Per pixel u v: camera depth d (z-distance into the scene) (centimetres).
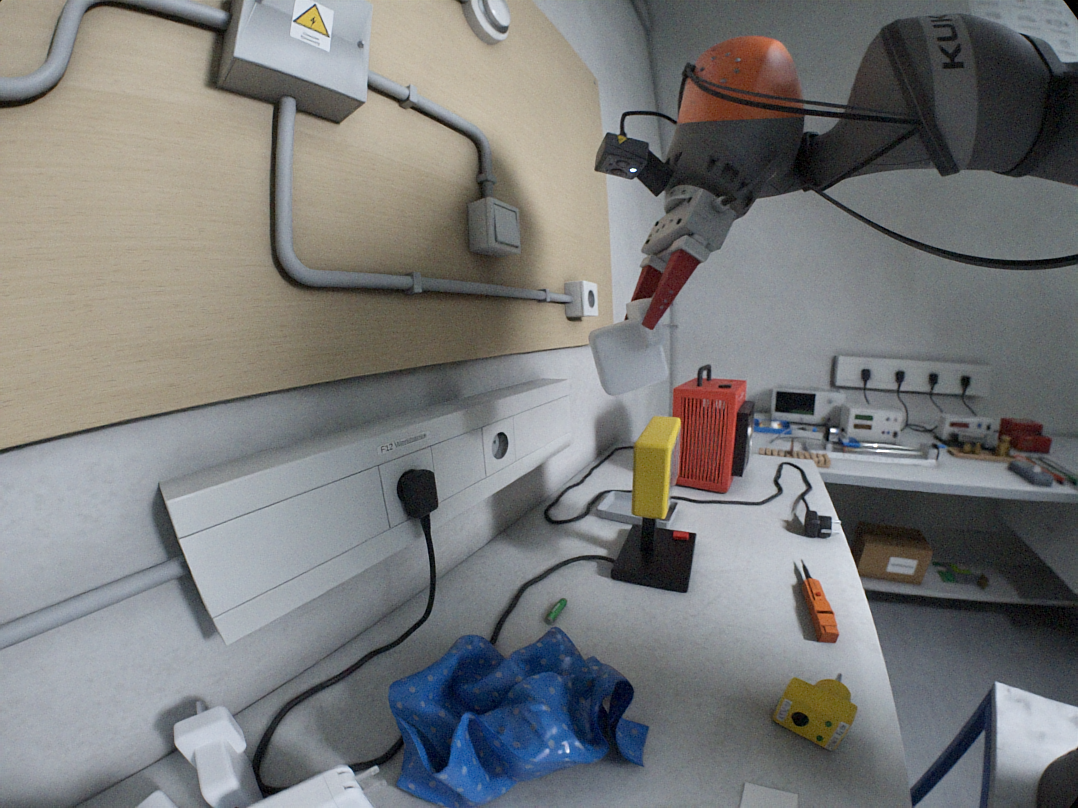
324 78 23.4
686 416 72.9
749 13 112.9
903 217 106.7
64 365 14.6
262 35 17.9
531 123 58.8
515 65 52.8
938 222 98.4
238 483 22.8
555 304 70.8
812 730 20.7
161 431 21.9
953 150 16.0
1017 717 19.5
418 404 46.0
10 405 11.6
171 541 22.4
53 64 8.3
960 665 74.1
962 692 64.6
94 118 12.7
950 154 16.5
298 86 22.7
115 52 12.0
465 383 53.4
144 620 19.6
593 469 89.7
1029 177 67.8
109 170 14.8
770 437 120.6
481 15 40.5
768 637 33.9
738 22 117.2
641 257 126.8
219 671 24.4
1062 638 57.1
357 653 35.4
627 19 114.7
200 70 17.8
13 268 10.8
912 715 66.6
